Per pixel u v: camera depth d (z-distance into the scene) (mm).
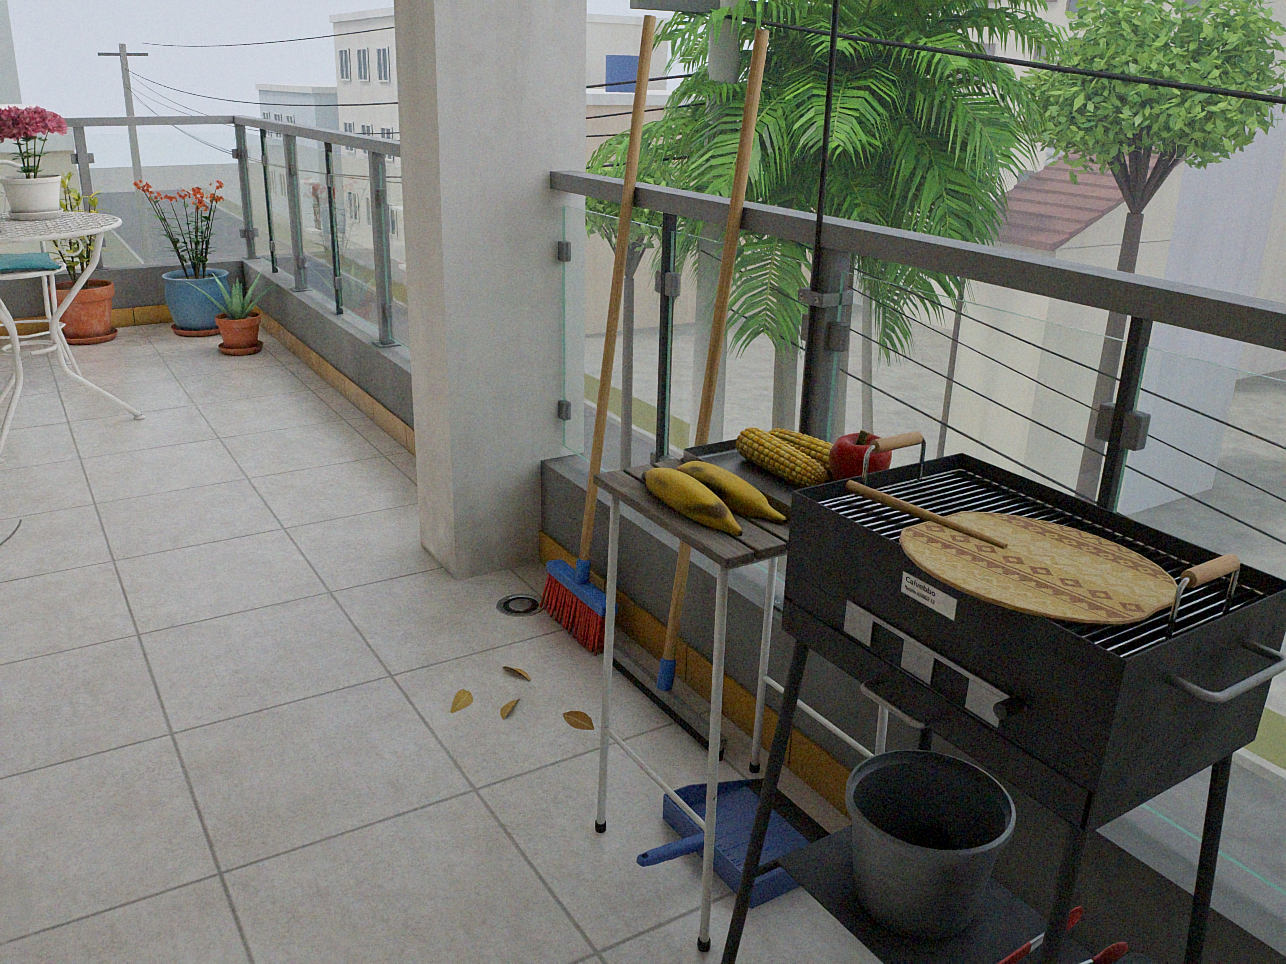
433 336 2405
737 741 1963
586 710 2047
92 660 2159
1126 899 1308
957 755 1526
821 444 1504
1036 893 1437
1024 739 936
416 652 2233
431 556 2676
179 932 1481
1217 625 900
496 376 2436
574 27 2265
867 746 1698
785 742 1263
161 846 1647
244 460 3291
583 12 2265
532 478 2576
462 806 1766
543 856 1658
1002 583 952
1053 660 894
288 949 1461
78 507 2907
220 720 1976
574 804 1780
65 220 3377
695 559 2068
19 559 2590
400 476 3195
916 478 1256
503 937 1497
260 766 1849
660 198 1990
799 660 1221
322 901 1550
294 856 1638
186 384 4062
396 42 2300
